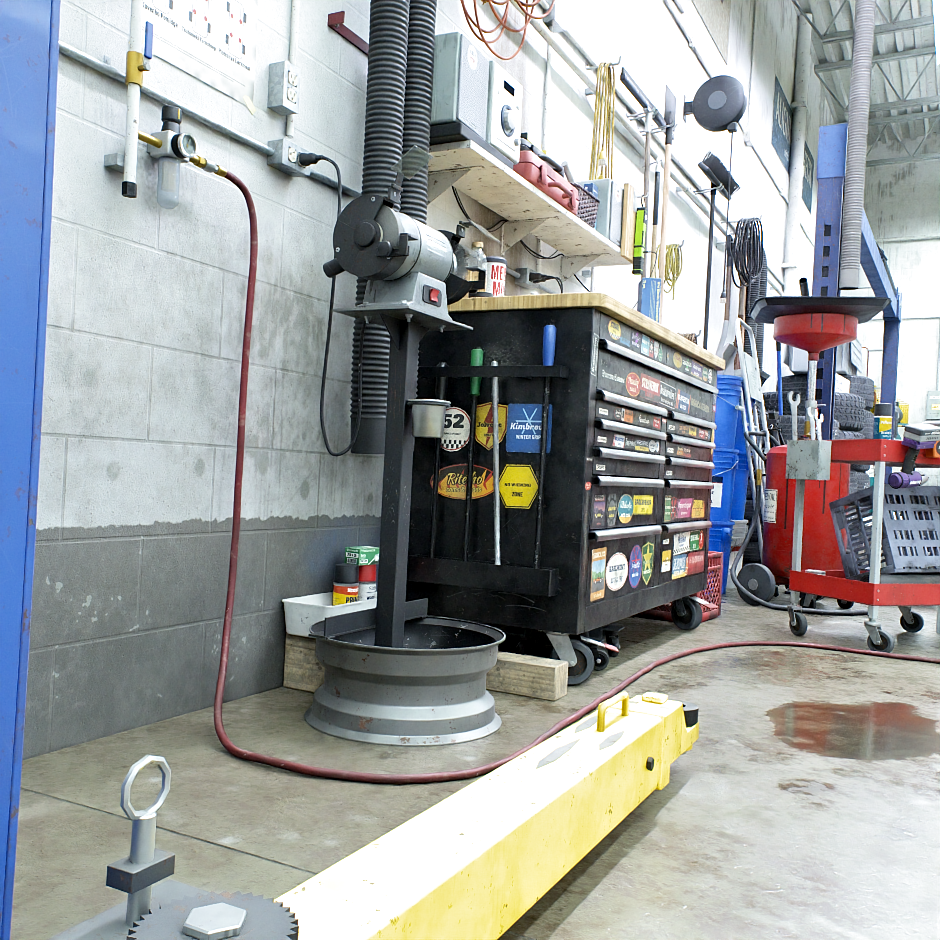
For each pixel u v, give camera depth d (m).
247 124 2.218
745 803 1.718
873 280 7.597
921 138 11.164
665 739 1.592
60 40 1.768
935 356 11.024
